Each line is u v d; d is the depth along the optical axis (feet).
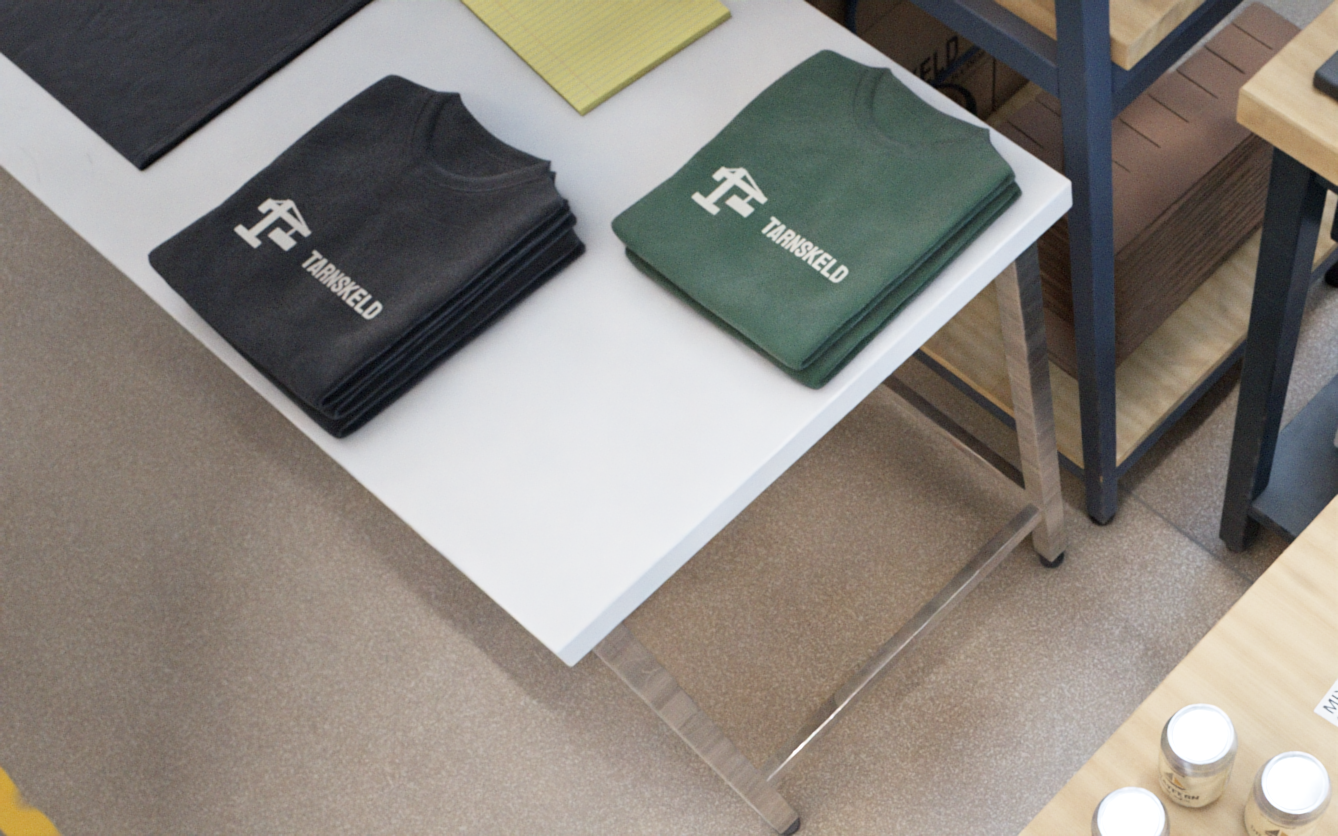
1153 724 3.678
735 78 4.356
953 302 4.125
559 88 4.324
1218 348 6.470
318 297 3.881
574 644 3.755
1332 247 6.665
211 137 4.322
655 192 4.039
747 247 4.006
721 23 4.429
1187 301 6.560
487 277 3.928
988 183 4.026
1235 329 6.502
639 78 4.363
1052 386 6.420
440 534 3.839
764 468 3.916
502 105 4.340
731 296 3.918
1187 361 6.450
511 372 4.010
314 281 3.911
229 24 4.455
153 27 4.458
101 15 4.479
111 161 4.299
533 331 4.056
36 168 4.296
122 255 4.178
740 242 4.007
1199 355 6.459
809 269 3.960
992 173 4.043
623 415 3.954
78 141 4.328
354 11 4.472
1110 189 4.544
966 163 4.087
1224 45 6.036
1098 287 4.956
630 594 3.807
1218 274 6.607
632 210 4.018
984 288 6.609
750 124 4.123
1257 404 5.370
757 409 3.951
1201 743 3.263
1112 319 5.231
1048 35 4.084
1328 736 3.657
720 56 4.387
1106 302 5.091
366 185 4.005
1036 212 4.163
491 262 3.892
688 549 3.885
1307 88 3.876
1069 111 4.177
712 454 3.905
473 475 3.899
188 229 3.942
